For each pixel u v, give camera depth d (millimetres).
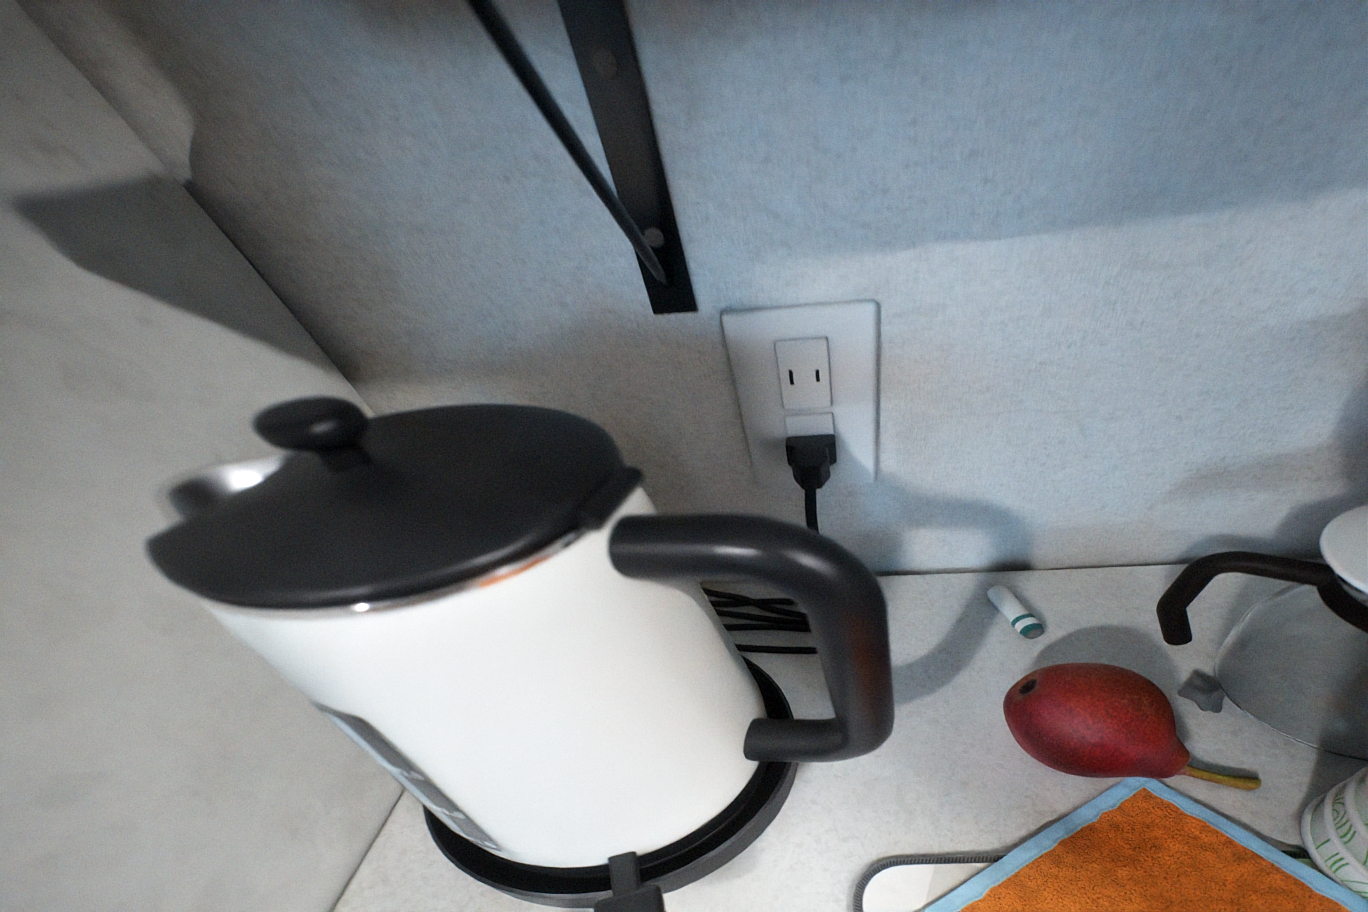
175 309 258
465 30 236
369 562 152
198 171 273
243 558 156
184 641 247
